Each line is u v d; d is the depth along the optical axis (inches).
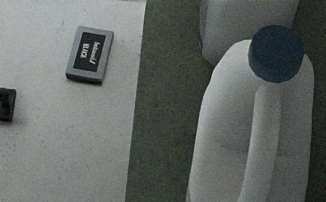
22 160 52.63
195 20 36.74
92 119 54.14
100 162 52.76
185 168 33.47
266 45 23.08
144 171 33.35
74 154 52.95
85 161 52.75
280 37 23.22
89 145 53.28
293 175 25.82
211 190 25.69
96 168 52.56
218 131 25.59
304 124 24.92
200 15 34.29
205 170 25.89
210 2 31.31
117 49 56.64
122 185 52.09
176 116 34.53
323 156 33.90
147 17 36.73
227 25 31.80
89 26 57.42
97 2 58.37
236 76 24.39
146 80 35.26
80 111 54.38
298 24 36.84
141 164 33.48
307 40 36.47
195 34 36.40
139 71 35.46
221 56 34.22
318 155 33.91
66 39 56.88
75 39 56.16
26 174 52.19
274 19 31.05
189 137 34.10
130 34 57.22
